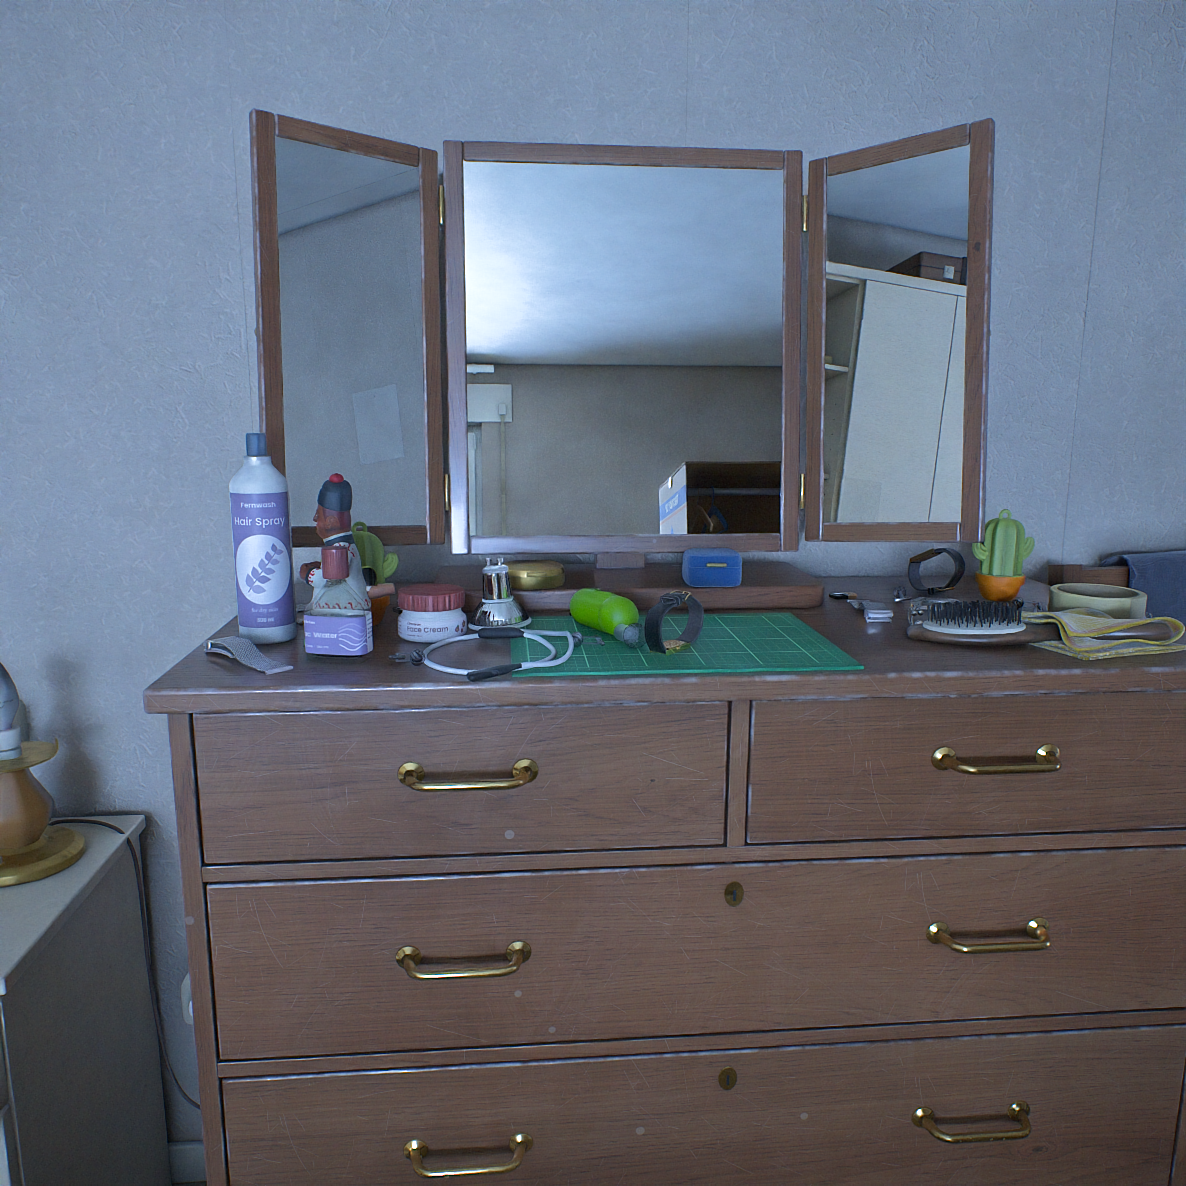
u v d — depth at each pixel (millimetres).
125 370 1183
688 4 1161
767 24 1174
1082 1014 942
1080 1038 945
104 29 1110
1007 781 884
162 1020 1353
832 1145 943
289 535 921
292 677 813
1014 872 903
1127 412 1310
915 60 1197
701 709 843
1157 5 1211
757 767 858
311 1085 879
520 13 1146
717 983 897
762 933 891
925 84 1204
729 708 853
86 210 1145
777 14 1172
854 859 887
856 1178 953
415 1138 899
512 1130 907
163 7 1111
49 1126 1018
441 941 863
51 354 1172
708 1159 933
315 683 796
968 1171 963
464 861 850
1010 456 1307
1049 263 1261
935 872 895
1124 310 1282
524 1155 913
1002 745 876
